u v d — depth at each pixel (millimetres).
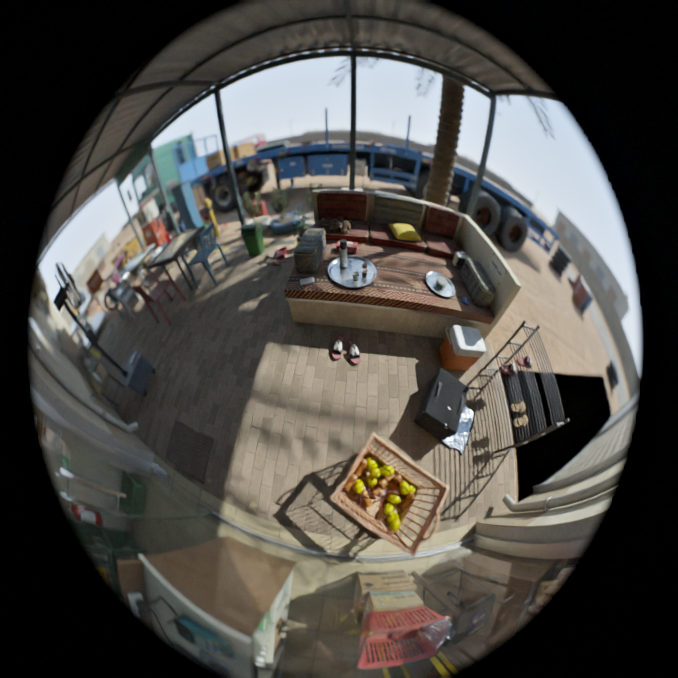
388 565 815
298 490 1157
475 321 1547
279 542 903
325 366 1706
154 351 1815
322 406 1510
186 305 2254
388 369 1676
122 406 1327
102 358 1730
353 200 1999
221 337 1906
